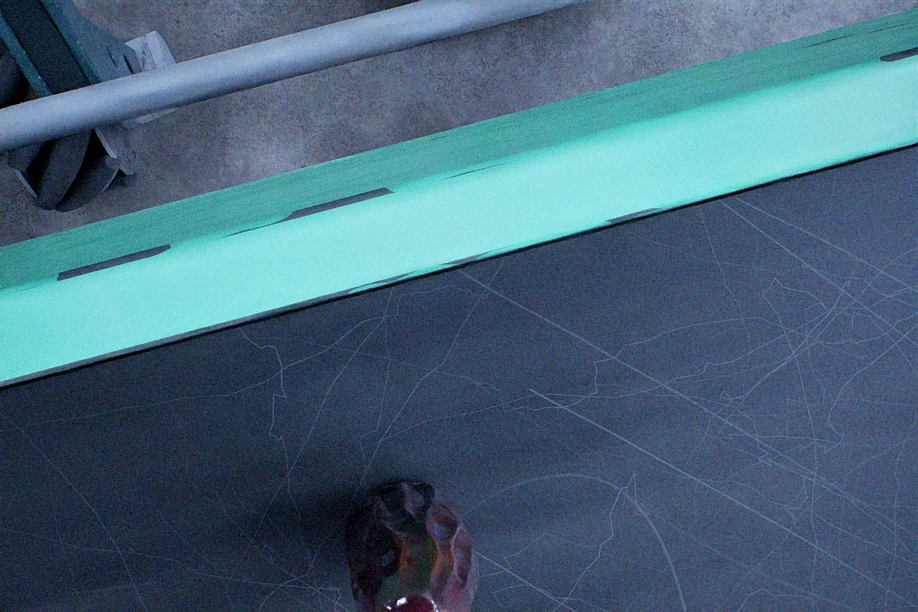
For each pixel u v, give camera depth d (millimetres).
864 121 161
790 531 275
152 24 1016
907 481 276
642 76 1057
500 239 160
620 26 1049
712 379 269
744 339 268
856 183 265
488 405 265
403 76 1039
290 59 611
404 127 1046
